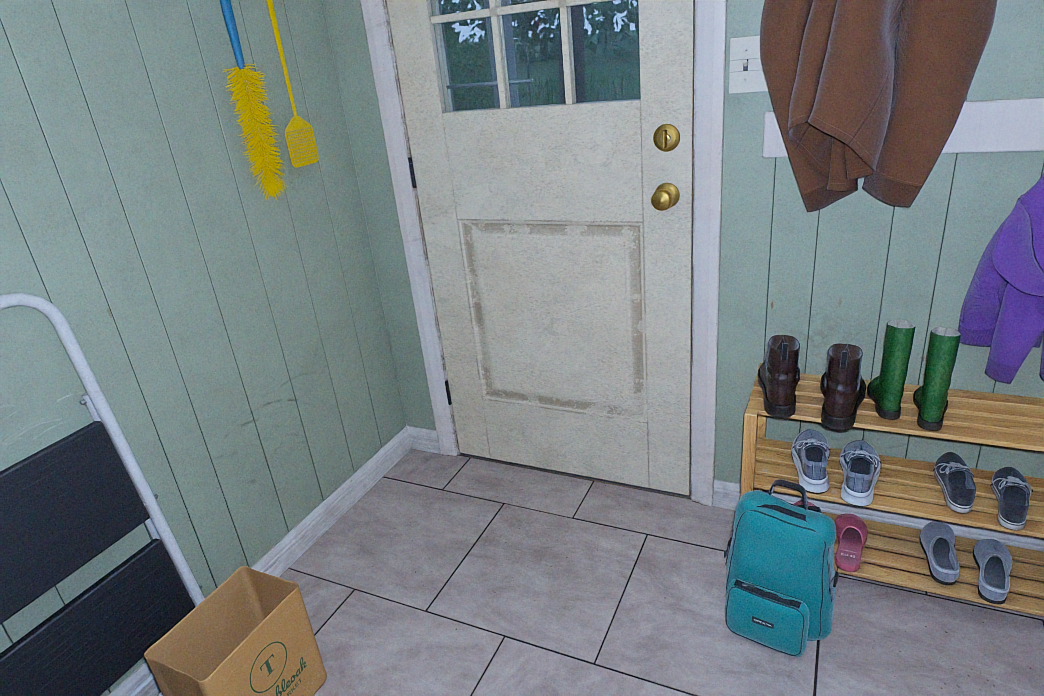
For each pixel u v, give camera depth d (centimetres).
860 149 126.9
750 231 160.2
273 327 178.0
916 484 152.6
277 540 186.6
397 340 224.3
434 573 182.2
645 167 164.5
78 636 126.8
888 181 132.5
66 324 126.2
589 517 197.3
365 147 197.2
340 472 208.8
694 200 162.8
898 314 153.9
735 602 146.8
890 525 169.3
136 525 137.3
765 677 143.3
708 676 144.9
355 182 202.5
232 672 127.6
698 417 186.2
